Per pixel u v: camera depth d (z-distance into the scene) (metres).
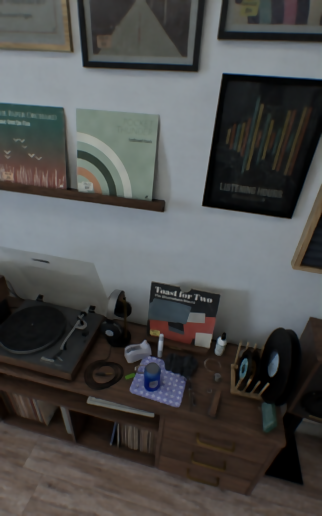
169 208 1.116
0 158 1.130
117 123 0.979
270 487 1.441
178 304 1.242
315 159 0.904
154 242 1.217
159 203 1.031
